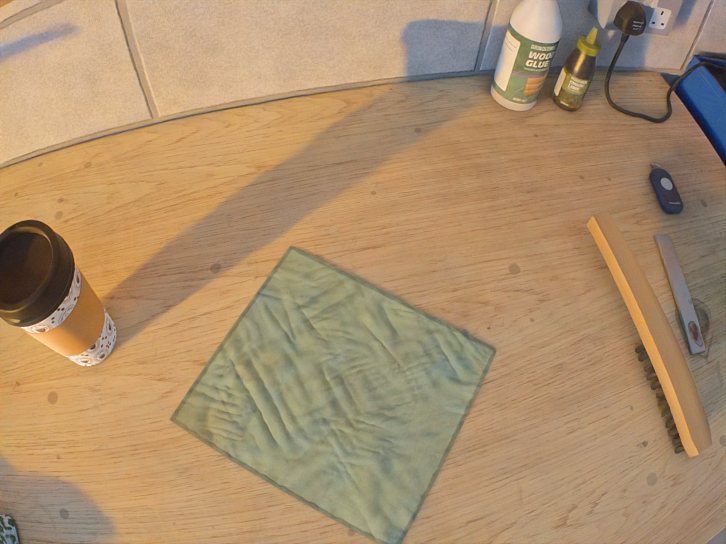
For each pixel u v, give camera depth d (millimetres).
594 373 481
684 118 691
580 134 646
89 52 498
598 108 677
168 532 392
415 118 640
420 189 583
